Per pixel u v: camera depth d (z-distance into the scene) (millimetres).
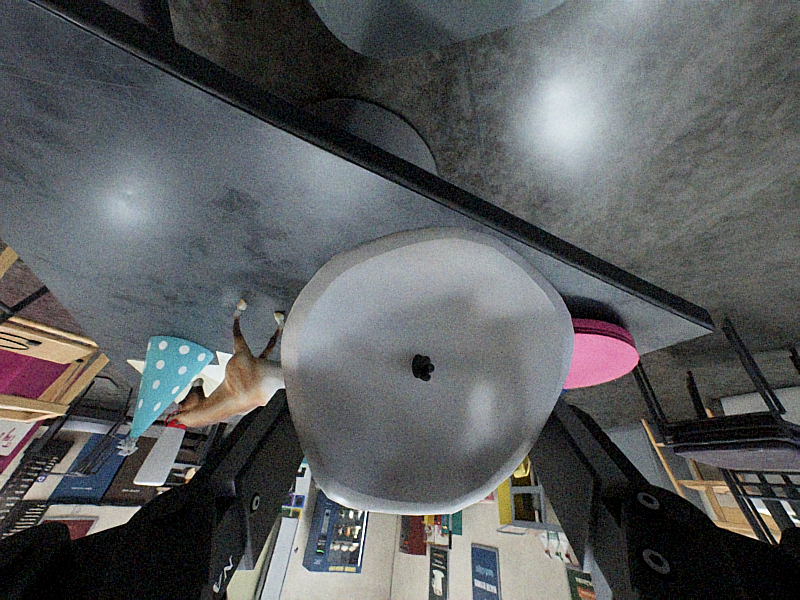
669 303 364
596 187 1087
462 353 81
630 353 383
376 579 6765
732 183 1040
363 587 6613
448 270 77
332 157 245
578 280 334
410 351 83
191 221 316
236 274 383
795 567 50
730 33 757
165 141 248
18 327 1247
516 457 81
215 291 420
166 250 358
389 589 6786
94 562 55
